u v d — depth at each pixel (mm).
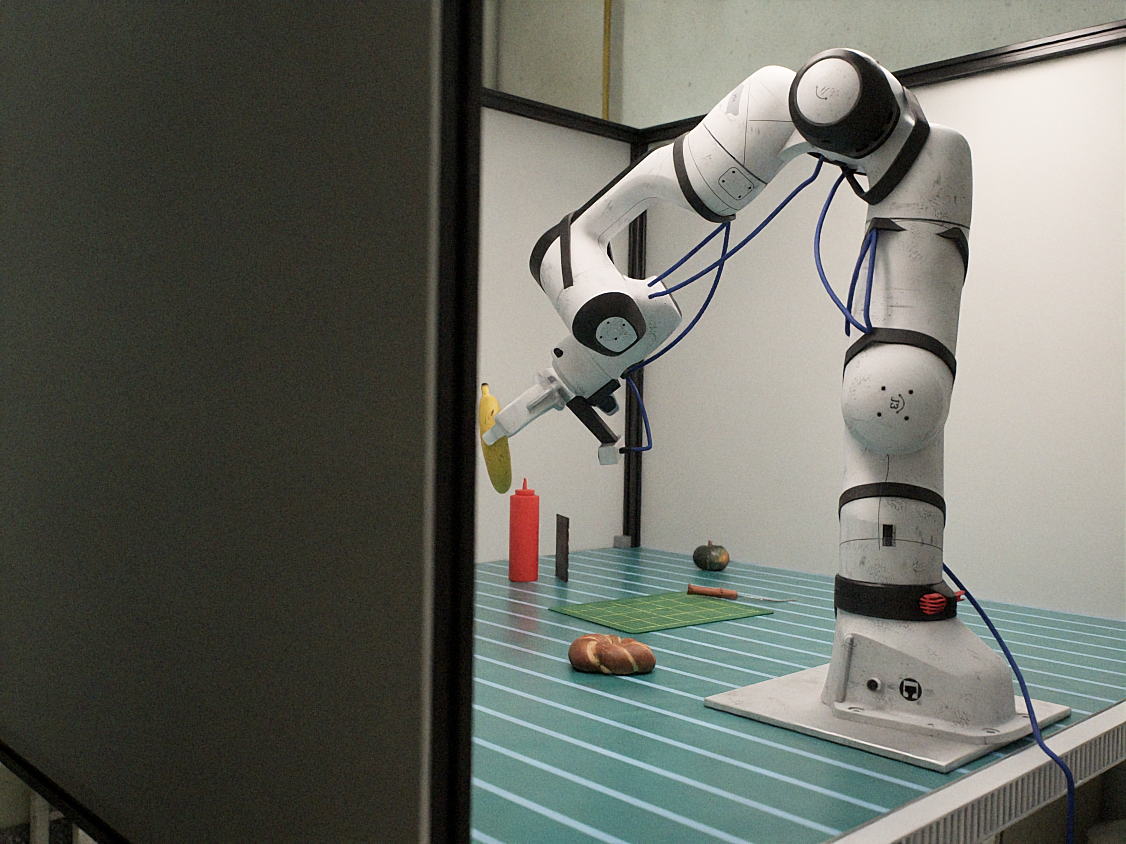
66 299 963
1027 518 1850
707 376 2355
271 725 696
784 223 2208
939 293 1137
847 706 1154
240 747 727
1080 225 1784
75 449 949
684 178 1284
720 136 1257
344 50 629
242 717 725
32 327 1030
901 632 1136
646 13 3361
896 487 1167
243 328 721
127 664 867
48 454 999
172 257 801
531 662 1399
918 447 1117
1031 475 1845
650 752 1052
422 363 575
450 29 575
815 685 1274
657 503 2463
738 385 2295
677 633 1587
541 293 2307
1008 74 1870
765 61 3043
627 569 2169
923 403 1073
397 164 591
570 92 3604
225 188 739
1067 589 1802
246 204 717
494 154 2207
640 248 2469
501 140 2218
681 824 876
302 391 666
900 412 1075
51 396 993
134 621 856
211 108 754
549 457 2337
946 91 1952
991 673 1109
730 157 1256
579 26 3572
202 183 765
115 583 884
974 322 1916
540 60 3708
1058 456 1812
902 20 2743
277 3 686
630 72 3410
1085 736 1138
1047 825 2187
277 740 690
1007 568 1876
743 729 1131
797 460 2188
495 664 1385
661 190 1334
